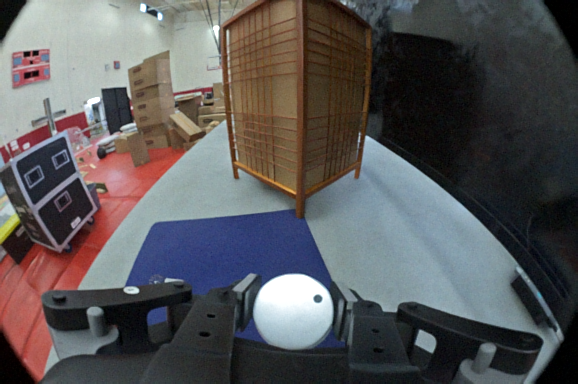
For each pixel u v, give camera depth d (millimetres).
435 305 134
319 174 285
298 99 195
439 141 175
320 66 200
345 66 235
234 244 231
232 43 239
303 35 154
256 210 301
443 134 166
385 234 244
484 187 113
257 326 73
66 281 598
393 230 250
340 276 190
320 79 209
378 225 262
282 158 256
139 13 8424
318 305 79
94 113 9158
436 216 269
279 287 87
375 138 335
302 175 240
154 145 3187
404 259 200
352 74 246
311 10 153
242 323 68
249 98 273
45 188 587
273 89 228
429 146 194
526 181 64
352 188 361
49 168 625
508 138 79
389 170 440
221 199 329
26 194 403
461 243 204
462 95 124
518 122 65
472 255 178
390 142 285
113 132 6435
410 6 143
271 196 338
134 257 195
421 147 210
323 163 268
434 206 296
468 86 112
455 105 138
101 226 1171
